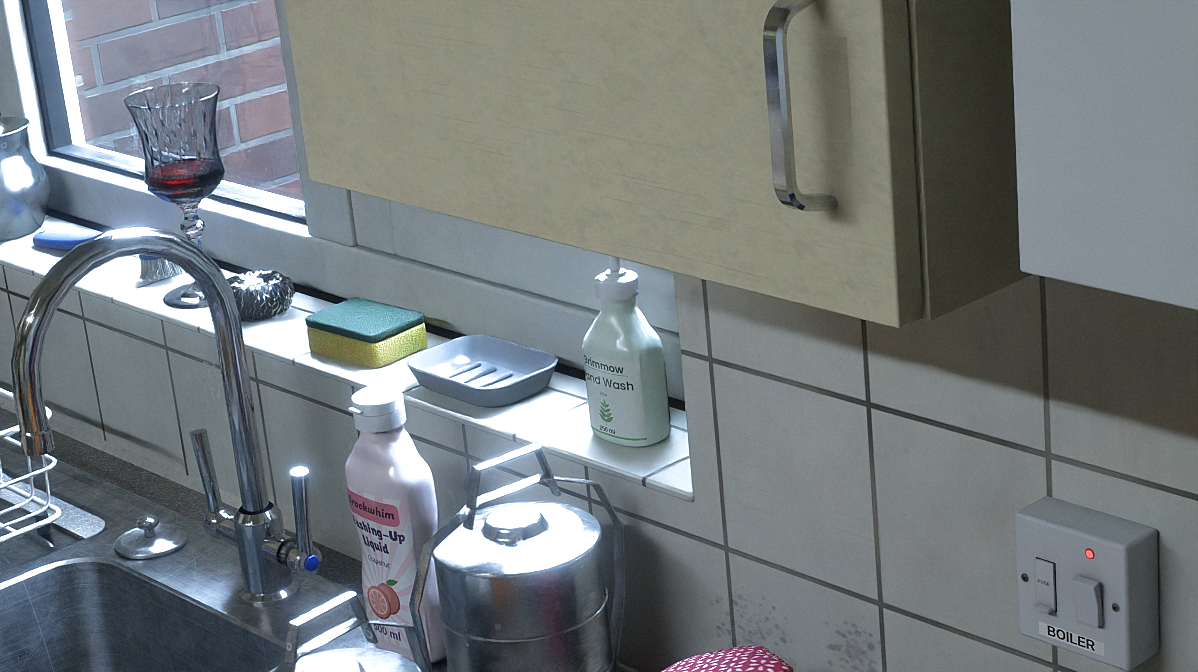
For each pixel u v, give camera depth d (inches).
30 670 87.48
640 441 74.47
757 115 46.00
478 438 78.45
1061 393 59.53
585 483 71.74
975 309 60.78
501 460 69.76
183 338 90.60
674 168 48.20
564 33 49.41
